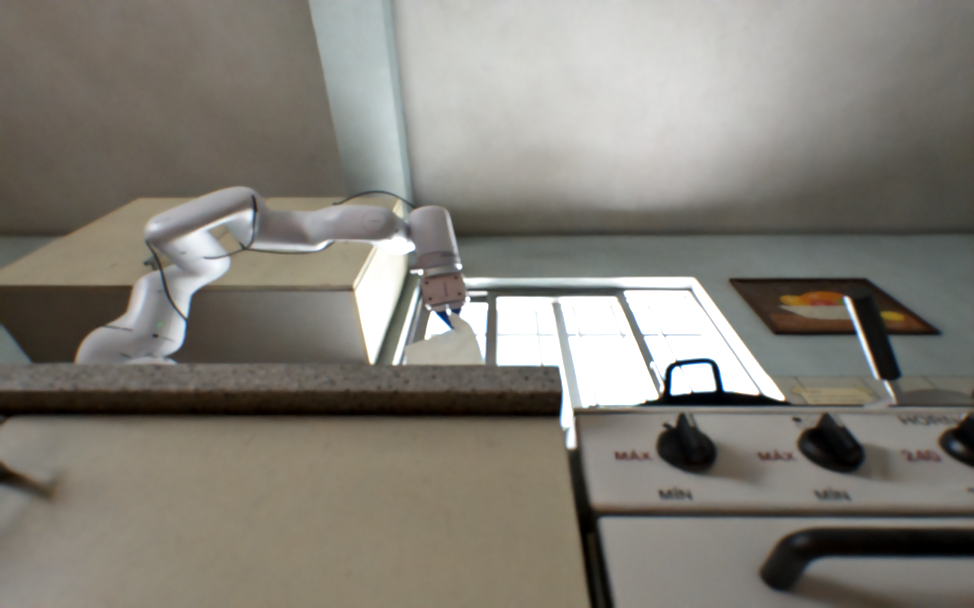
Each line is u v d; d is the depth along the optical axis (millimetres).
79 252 1246
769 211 1953
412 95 1706
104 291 1104
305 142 1809
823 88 1676
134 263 1189
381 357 1312
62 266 1177
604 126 1761
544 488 311
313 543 280
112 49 1631
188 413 376
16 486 316
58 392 364
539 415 372
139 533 286
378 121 1609
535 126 1764
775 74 1652
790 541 247
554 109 1728
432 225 891
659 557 280
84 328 1170
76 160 1861
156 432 356
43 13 1571
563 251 1883
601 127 1763
